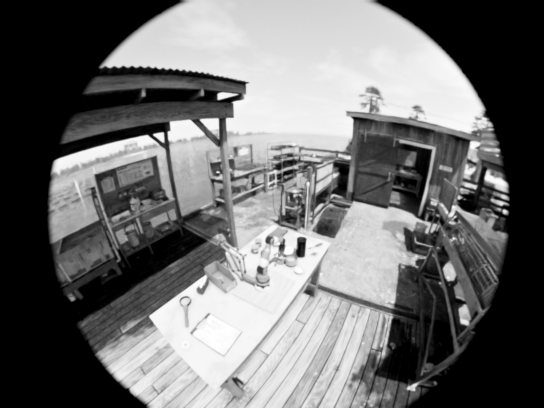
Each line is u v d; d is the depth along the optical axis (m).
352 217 4.497
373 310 2.031
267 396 1.153
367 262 2.921
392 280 2.461
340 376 1.298
